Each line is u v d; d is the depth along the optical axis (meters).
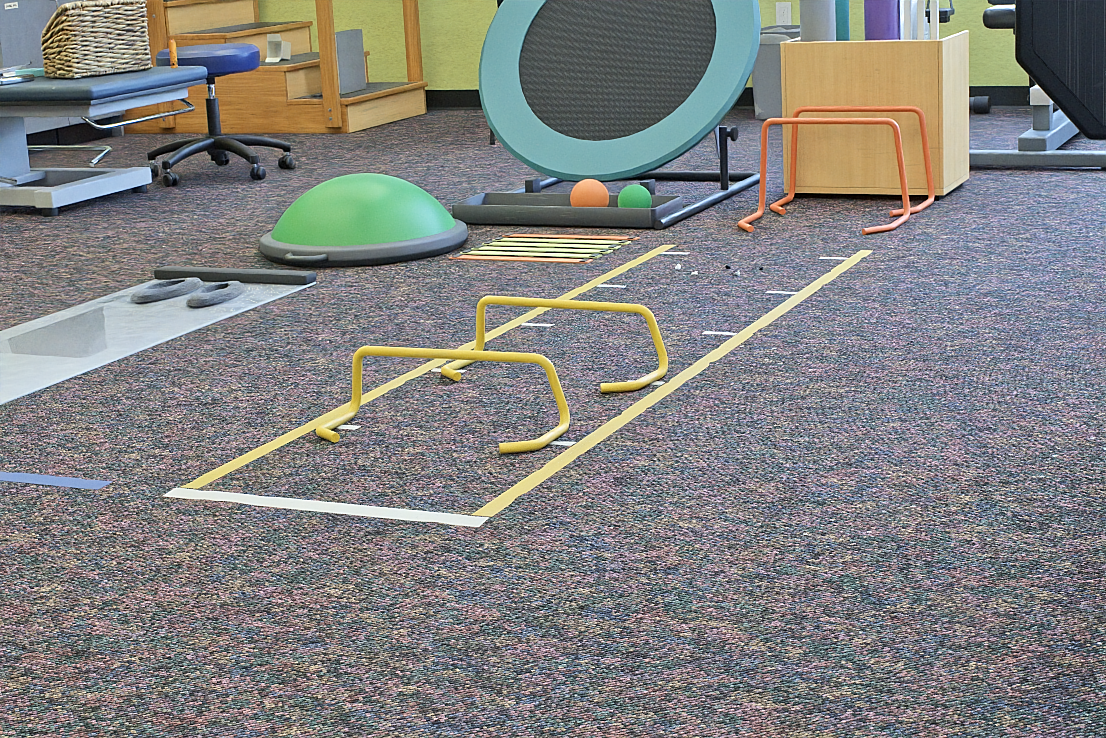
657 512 3.133
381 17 9.418
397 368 4.202
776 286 4.847
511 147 6.275
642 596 2.763
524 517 3.144
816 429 3.559
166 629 2.732
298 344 4.486
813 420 3.620
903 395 3.761
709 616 2.672
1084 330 4.211
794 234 5.554
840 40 6.215
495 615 2.720
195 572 2.964
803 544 2.943
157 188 7.216
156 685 2.533
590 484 3.301
